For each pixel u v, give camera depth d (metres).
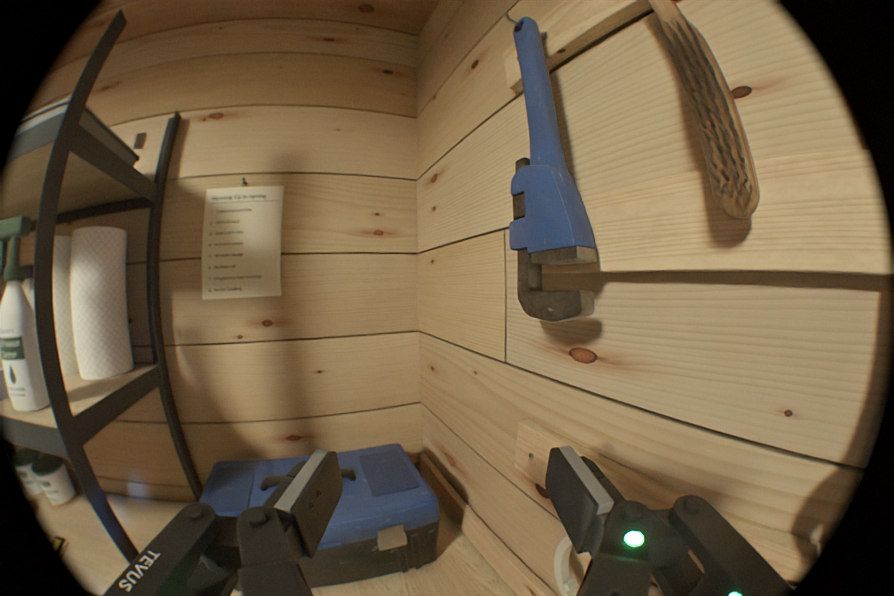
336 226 0.593
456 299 0.508
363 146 0.602
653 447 0.185
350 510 0.340
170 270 0.439
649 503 0.160
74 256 0.229
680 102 0.138
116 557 0.161
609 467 0.210
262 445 0.538
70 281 0.252
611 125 0.205
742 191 0.088
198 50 0.374
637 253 0.187
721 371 0.138
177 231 0.440
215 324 0.492
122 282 0.333
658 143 0.168
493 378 0.413
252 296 0.522
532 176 0.220
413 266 0.674
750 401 0.114
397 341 0.667
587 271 0.235
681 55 0.083
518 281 0.253
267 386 0.545
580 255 0.189
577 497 0.068
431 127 0.570
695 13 0.086
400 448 0.531
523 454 0.318
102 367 0.273
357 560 0.328
